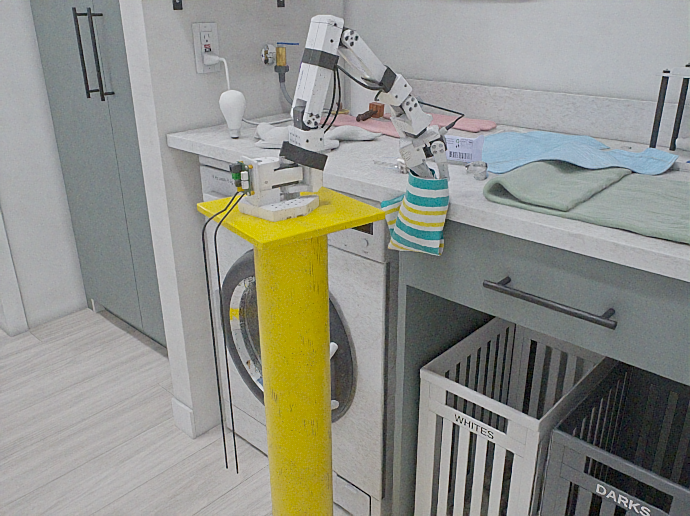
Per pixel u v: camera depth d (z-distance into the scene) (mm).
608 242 827
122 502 1608
